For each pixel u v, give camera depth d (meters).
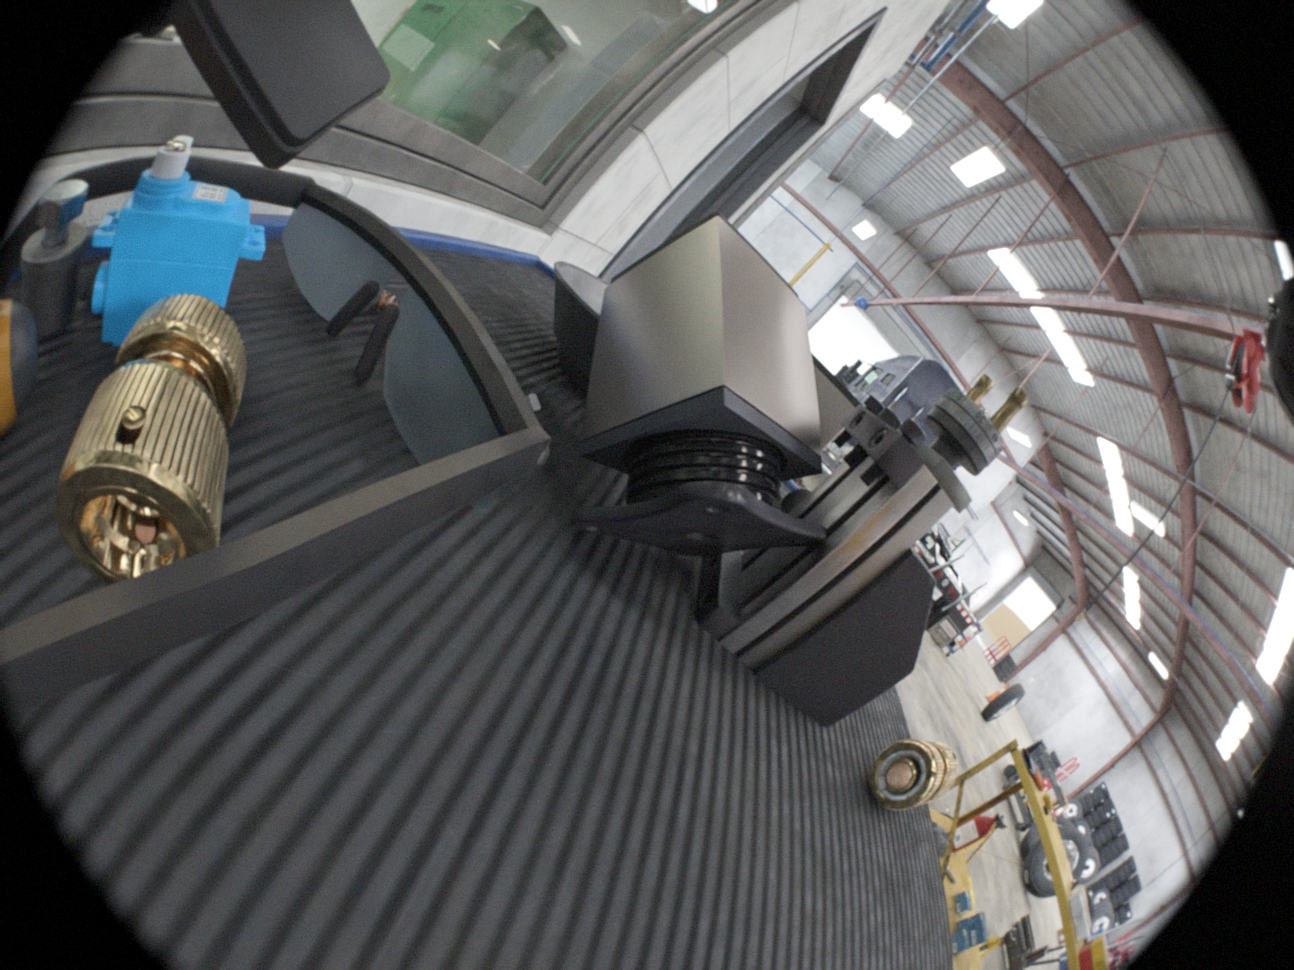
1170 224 1.773
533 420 0.095
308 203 0.102
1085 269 4.826
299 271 0.113
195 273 0.056
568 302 0.204
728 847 0.083
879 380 8.546
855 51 0.746
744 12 0.370
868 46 0.709
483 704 0.077
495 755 0.070
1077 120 2.179
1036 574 19.191
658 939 0.053
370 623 0.072
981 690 7.789
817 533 0.131
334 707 0.054
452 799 0.057
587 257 0.790
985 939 0.459
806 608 0.140
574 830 0.067
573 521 0.135
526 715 0.082
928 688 4.193
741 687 0.140
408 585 0.085
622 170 0.579
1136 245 2.888
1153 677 7.919
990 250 7.611
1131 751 6.893
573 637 0.109
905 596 0.127
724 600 0.152
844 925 0.073
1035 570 19.440
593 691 0.099
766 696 0.146
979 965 0.420
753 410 0.117
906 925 0.079
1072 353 7.600
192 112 0.068
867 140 7.937
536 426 0.091
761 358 0.127
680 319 0.129
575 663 0.102
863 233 10.074
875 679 0.141
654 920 0.057
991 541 20.666
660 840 0.075
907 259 11.991
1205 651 3.882
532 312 0.281
